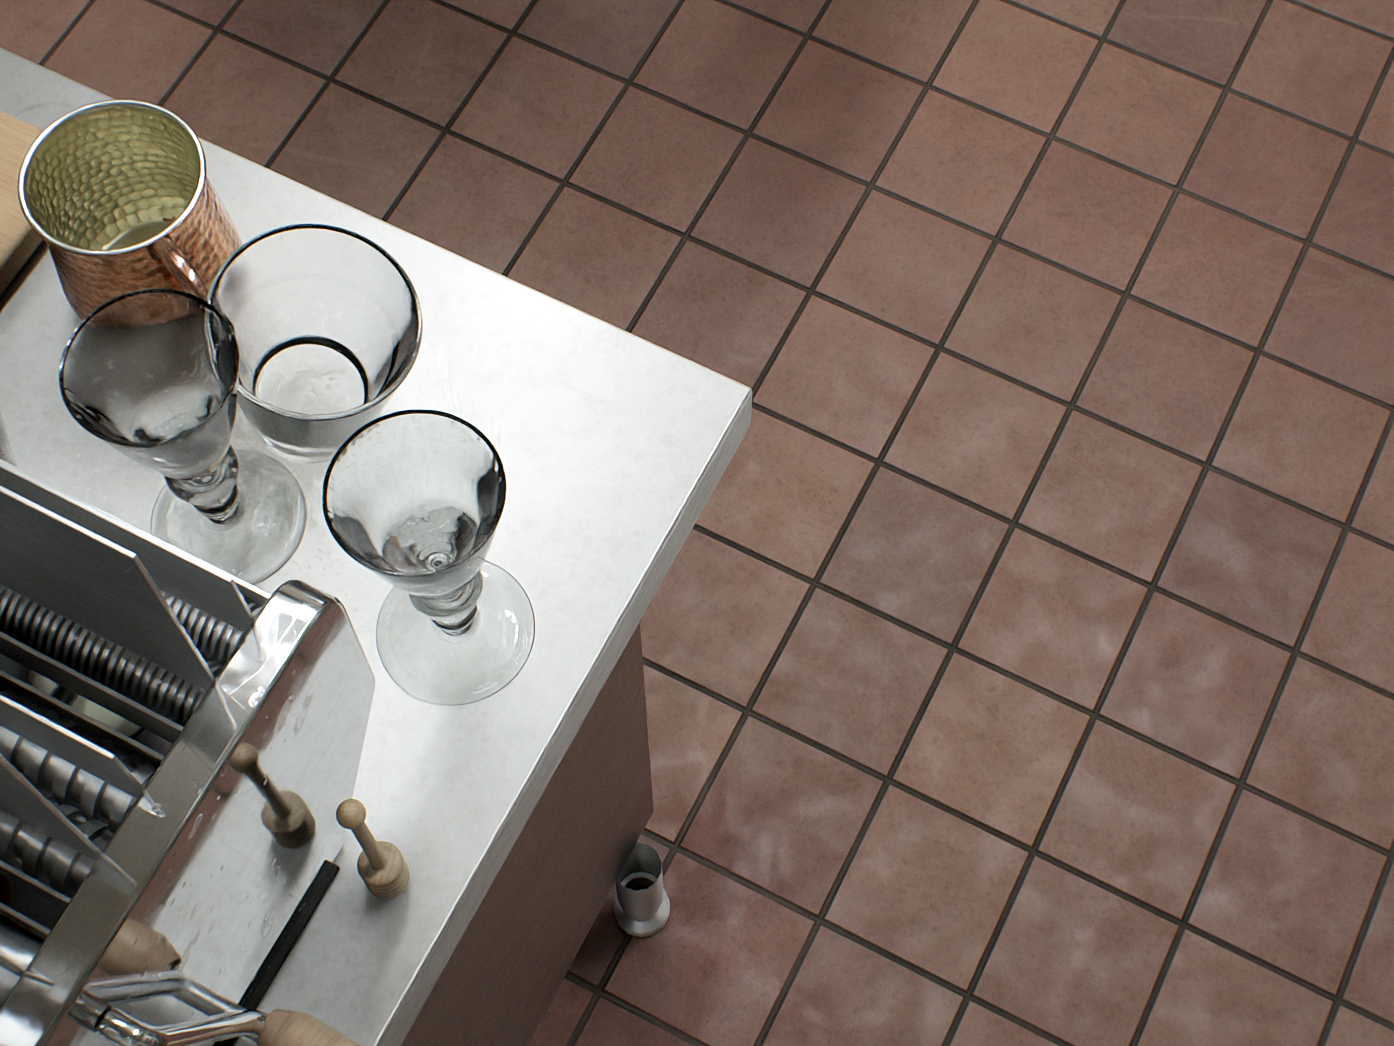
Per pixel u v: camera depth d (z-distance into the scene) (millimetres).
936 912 1794
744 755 1856
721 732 1865
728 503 1965
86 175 984
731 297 2065
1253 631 1911
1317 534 1953
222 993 825
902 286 2071
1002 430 2001
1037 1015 1756
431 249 1029
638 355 1003
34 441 981
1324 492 1973
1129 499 1968
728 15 2219
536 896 1360
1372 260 2086
